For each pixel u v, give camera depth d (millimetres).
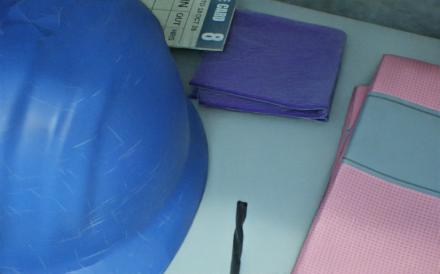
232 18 763
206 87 712
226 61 732
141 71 574
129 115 561
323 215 594
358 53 761
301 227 645
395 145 641
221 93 713
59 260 579
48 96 539
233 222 646
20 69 538
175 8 761
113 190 565
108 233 583
